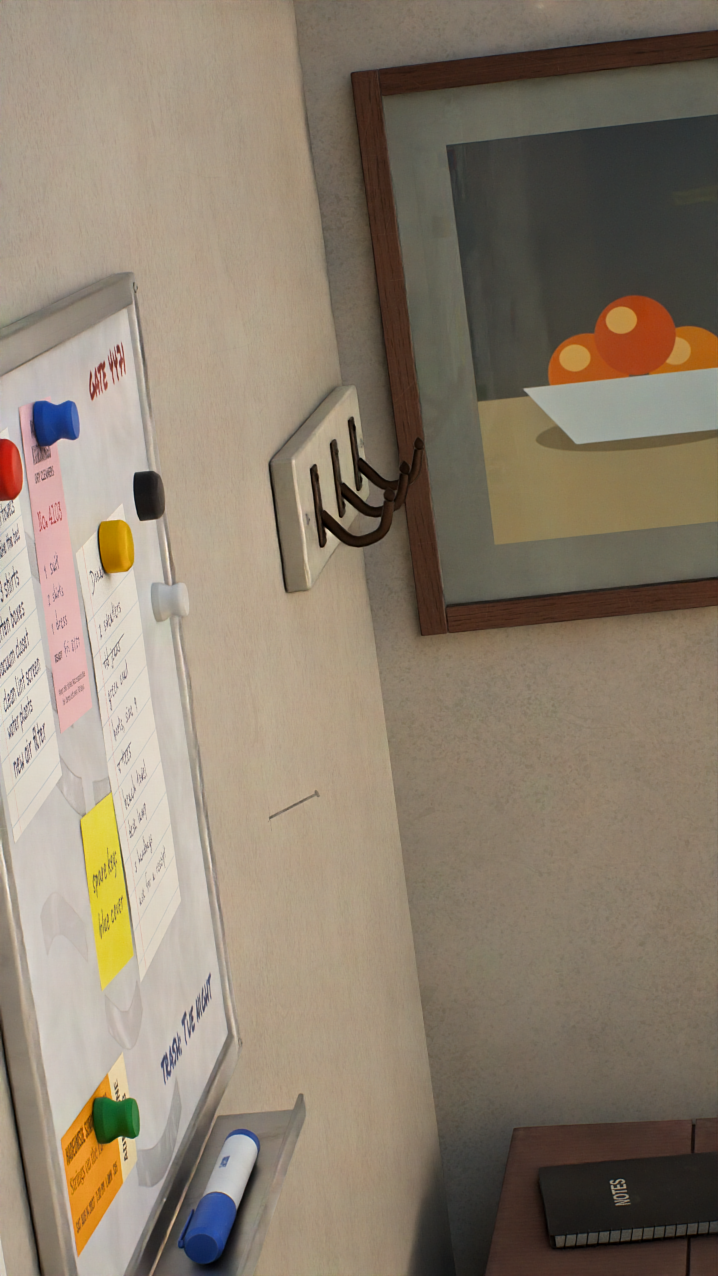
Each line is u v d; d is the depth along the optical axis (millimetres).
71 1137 1289
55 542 1384
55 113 1526
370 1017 2341
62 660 1373
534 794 2639
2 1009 1223
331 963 2167
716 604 2574
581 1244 2383
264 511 2081
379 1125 2325
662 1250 2363
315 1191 1983
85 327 1484
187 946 1596
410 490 2579
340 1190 2091
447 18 2527
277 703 2048
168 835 1574
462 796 2645
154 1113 1466
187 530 1778
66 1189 1271
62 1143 1272
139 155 1749
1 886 1214
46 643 1347
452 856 2655
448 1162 2706
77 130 1577
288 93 2442
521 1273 2342
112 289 1562
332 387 2523
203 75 2015
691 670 2608
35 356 1369
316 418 2327
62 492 1410
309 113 2551
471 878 2657
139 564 1578
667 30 2513
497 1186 2706
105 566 1482
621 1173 2496
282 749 2048
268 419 2145
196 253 1913
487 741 2634
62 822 1341
